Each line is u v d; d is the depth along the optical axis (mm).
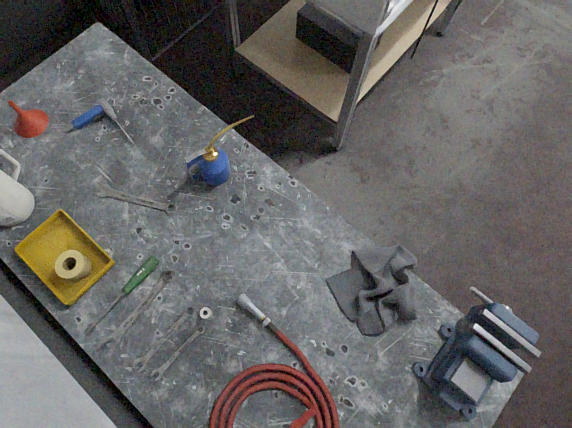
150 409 888
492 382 914
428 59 2363
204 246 1021
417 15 2175
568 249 1958
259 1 2512
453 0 2202
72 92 1184
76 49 1240
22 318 863
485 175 2097
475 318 897
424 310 970
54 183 1079
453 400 835
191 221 1045
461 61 2360
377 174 2093
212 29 2428
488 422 885
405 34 2127
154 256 1011
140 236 1029
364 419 885
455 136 2179
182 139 1131
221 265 1004
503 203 2041
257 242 1026
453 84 2301
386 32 2131
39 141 1124
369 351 935
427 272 1911
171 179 1087
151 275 993
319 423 869
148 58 2223
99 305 967
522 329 823
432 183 2077
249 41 2101
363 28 1366
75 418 688
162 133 1137
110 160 1105
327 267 1005
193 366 920
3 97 1175
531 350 801
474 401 812
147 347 934
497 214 2020
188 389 903
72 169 1095
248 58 2061
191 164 989
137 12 2470
